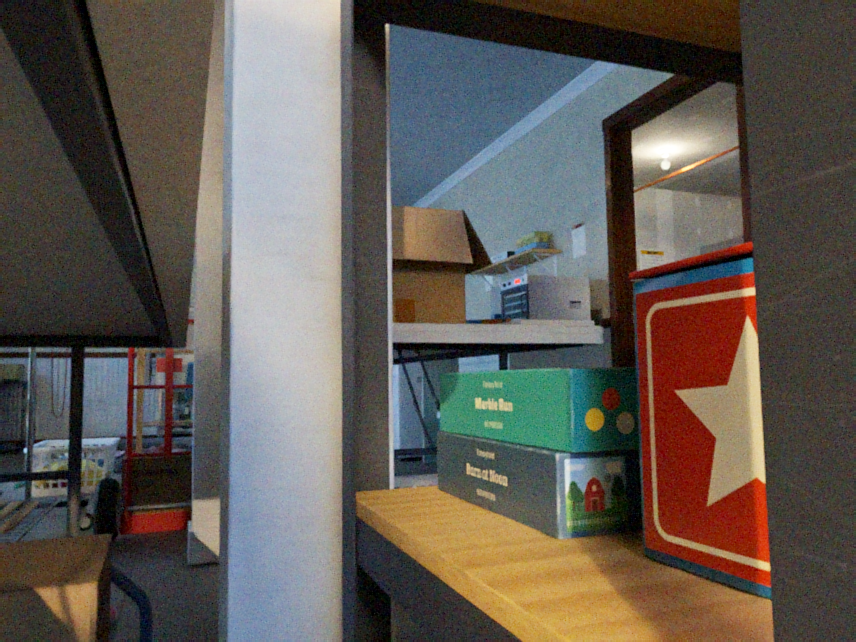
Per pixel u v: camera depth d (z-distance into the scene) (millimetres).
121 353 7057
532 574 292
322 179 590
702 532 281
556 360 3797
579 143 4180
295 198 581
